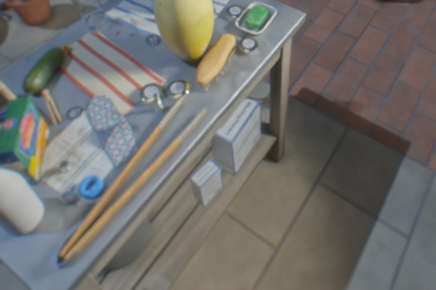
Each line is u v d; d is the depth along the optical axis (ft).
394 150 6.226
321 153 6.137
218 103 3.521
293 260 5.102
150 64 3.800
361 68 7.336
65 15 8.045
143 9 4.312
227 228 5.343
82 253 2.665
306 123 6.497
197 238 4.635
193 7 3.287
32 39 7.570
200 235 4.658
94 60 3.804
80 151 3.153
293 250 5.183
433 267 5.104
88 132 3.281
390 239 5.319
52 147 3.179
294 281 4.941
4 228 2.643
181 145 3.231
